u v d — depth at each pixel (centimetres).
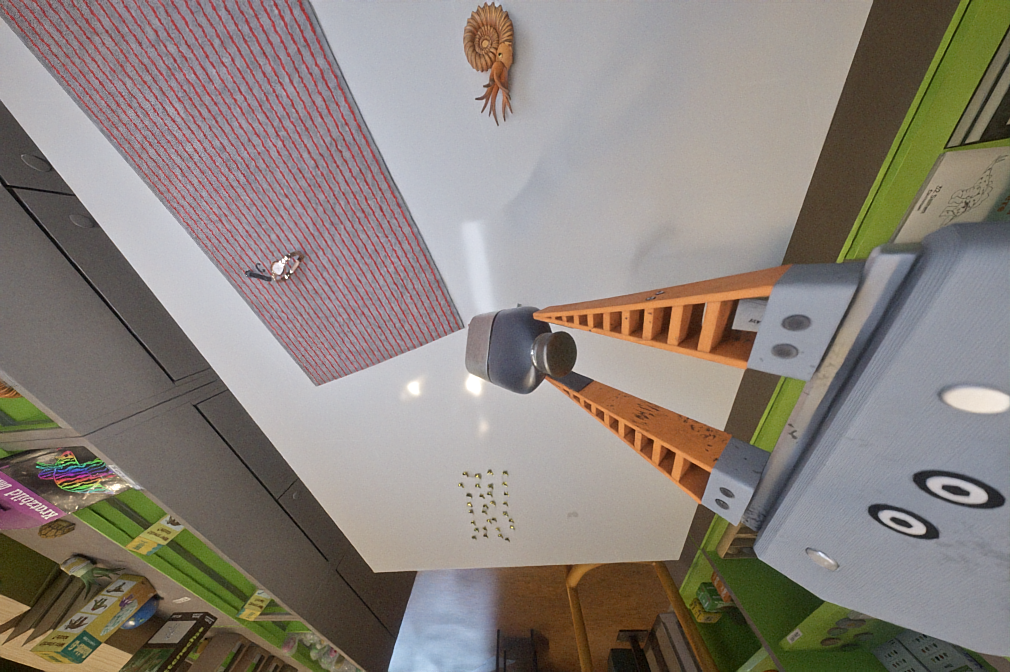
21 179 38.1
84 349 42.4
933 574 5.1
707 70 30.4
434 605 283.5
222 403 61.1
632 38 29.3
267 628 82.9
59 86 32.8
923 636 81.6
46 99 33.5
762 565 124.4
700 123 32.6
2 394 42.4
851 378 5.7
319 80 31.5
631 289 42.7
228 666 77.4
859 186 61.8
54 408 39.2
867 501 5.5
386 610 117.9
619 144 33.9
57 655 51.0
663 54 29.9
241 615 70.9
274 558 70.0
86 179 37.7
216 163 35.9
